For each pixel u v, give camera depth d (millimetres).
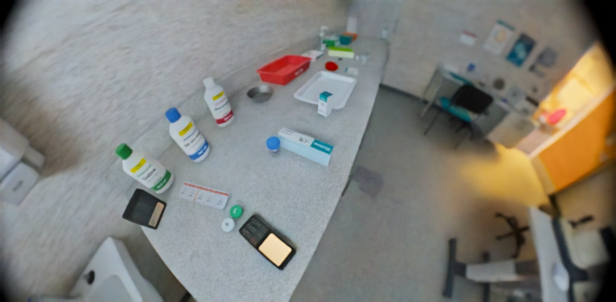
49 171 137
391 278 856
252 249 267
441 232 1004
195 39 377
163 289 556
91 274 208
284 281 233
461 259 839
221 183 356
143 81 300
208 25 386
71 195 191
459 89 1128
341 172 370
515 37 762
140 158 255
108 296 226
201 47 410
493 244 839
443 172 1368
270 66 696
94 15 125
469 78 1464
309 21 880
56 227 152
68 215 184
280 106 544
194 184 340
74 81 148
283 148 420
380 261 938
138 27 221
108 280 230
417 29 1489
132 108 301
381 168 1429
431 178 1332
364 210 1186
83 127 197
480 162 1427
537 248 265
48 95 107
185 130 316
